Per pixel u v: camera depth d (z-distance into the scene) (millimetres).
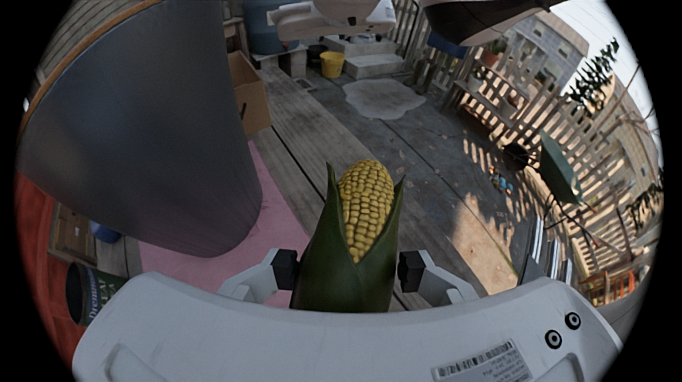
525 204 1361
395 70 2293
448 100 1712
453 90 1595
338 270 82
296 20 193
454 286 63
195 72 86
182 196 122
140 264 213
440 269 76
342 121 1621
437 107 1959
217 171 153
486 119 1905
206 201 153
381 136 1566
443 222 1198
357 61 2005
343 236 90
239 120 186
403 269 88
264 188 322
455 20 104
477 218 1234
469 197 1329
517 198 1387
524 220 1261
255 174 268
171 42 55
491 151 1686
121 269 193
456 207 1269
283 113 432
